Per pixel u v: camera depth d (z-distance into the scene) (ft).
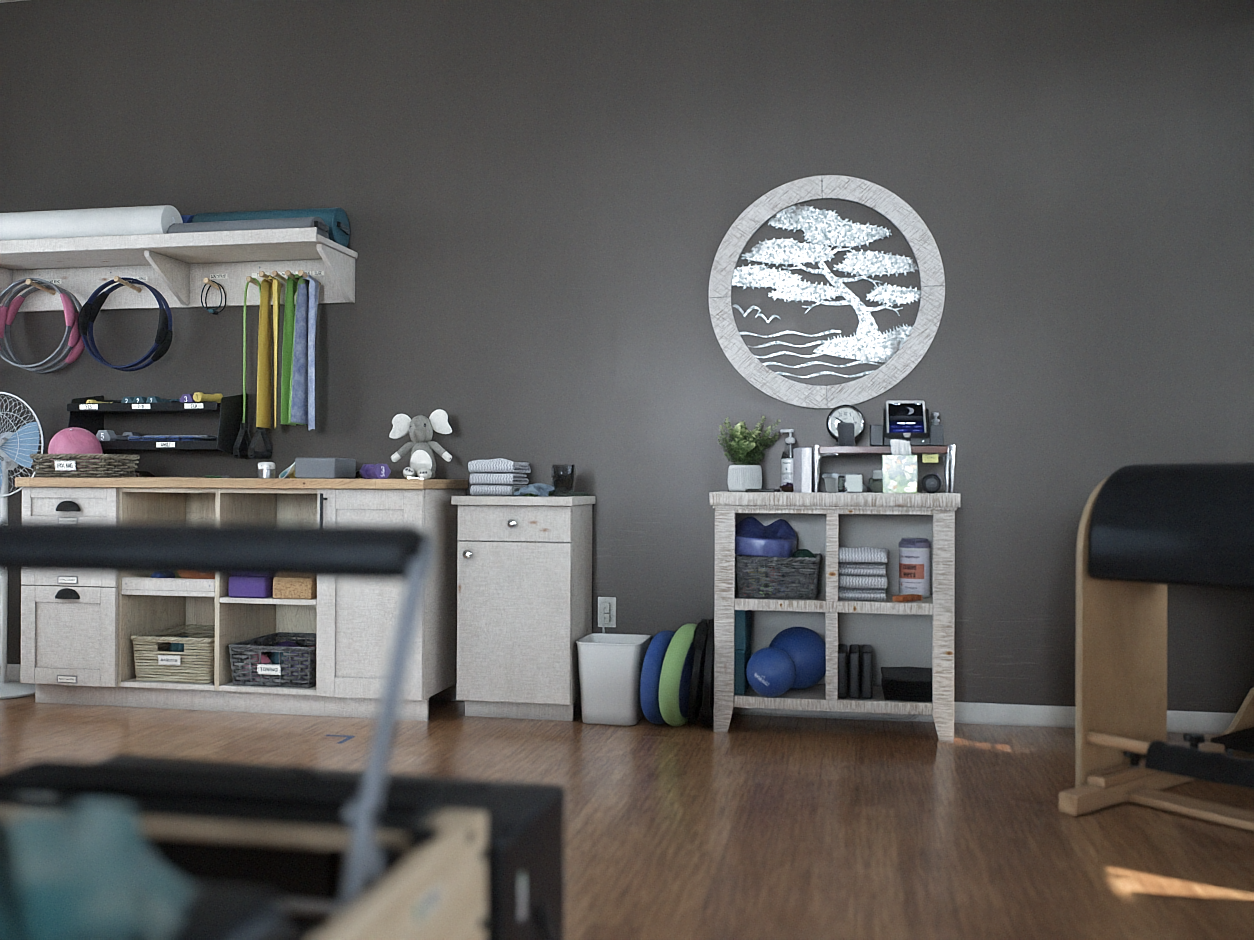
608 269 14.081
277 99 14.948
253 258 14.742
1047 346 13.083
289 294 14.523
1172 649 12.810
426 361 14.533
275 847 4.336
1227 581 8.875
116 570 4.300
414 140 14.579
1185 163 12.808
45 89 15.615
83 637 13.808
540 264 14.249
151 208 14.156
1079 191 13.024
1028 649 13.107
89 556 4.301
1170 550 9.241
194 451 15.155
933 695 12.215
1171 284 12.831
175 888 2.904
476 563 13.203
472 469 13.408
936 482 12.255
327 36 14.817
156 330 15.271
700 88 13.871
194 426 15.156
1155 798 9.779
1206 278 12.760
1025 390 13.127
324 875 4.297
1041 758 11.513
